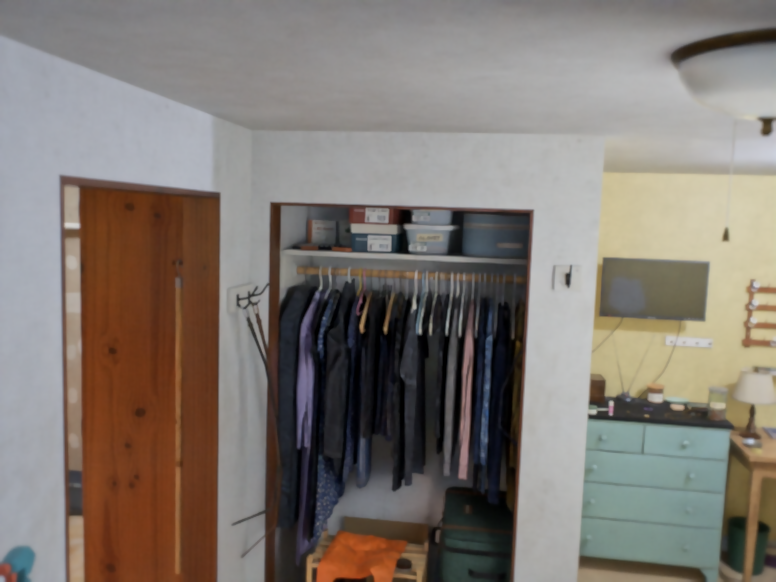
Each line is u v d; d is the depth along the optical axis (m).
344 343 2.820
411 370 2.743
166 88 1.718
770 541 3.991
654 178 3.916
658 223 3.935
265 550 2.661
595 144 2.330
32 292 1.361
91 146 1.534
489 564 2.693
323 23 1.096
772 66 1.063
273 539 2.731
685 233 3.918
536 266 2.399
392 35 1.154
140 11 1.062
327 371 2.806
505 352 2.705
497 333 2.783
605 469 3.662
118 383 2.560
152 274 2.497
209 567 2.375
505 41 1.169
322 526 2.962
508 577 2.688
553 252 2.386
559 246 2.381
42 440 1.414
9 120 1.275
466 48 1.225
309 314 2.854
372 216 2.913
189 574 2.389
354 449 3.045
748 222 3.860
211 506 2.352
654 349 4.004
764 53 1.059
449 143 2.406
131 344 2.536
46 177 1.387
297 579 3.439
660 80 1.439
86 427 2.598
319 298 2.971
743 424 3.966
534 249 2.395
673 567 3.830
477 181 2.403
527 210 2.386
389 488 3.395
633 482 3.645
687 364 3.983
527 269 2.417
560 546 2.479
